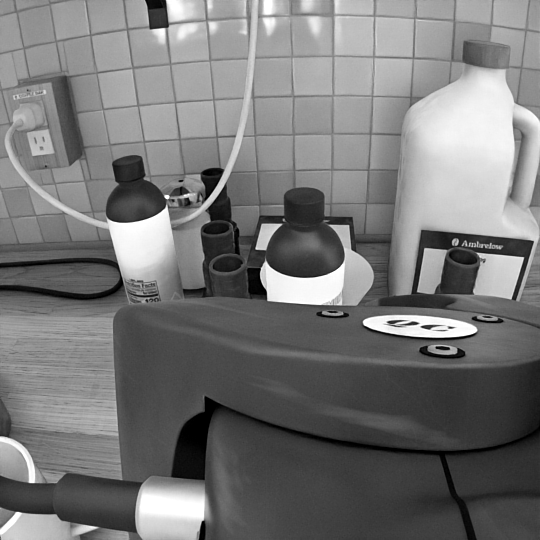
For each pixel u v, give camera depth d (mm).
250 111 544
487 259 413
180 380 71
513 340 57
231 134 562
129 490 64
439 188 388
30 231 655
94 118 552
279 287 287
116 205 347
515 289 423
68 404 405
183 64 512
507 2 441
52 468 345
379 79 513
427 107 407
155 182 604
